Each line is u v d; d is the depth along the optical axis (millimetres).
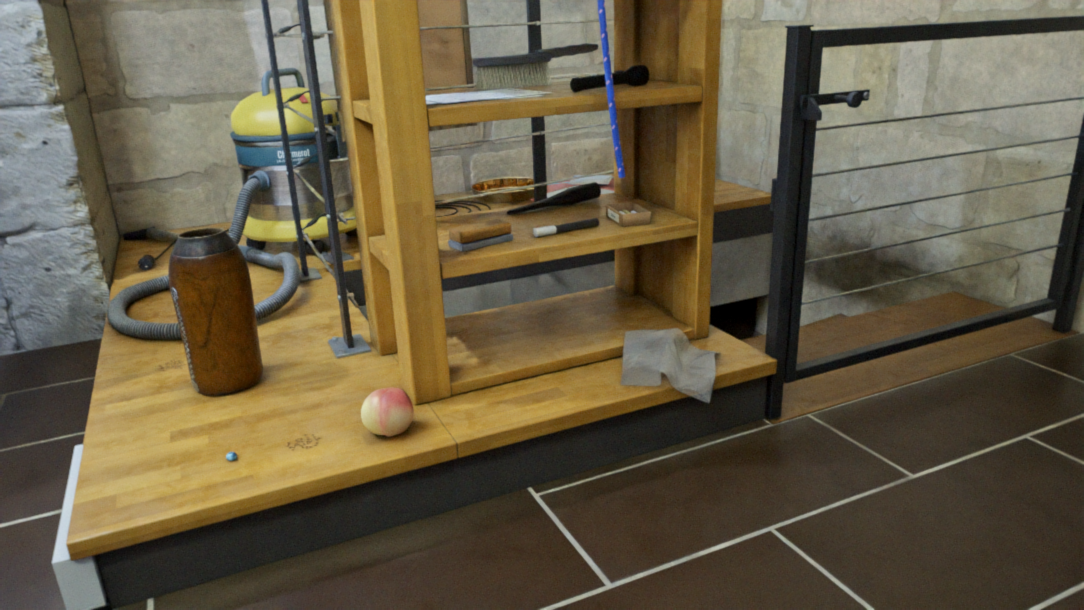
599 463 1420
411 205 1259
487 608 1092
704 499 1317
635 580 1135
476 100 1313
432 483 1282
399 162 1230
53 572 1200
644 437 1447
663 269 1687
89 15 2403
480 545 1224
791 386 1699
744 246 2835
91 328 2106
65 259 2031
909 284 2377
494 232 1407
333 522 1226
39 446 1572
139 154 2574
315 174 2241
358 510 1238
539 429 1309
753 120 2883
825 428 1524
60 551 1071
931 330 1717
